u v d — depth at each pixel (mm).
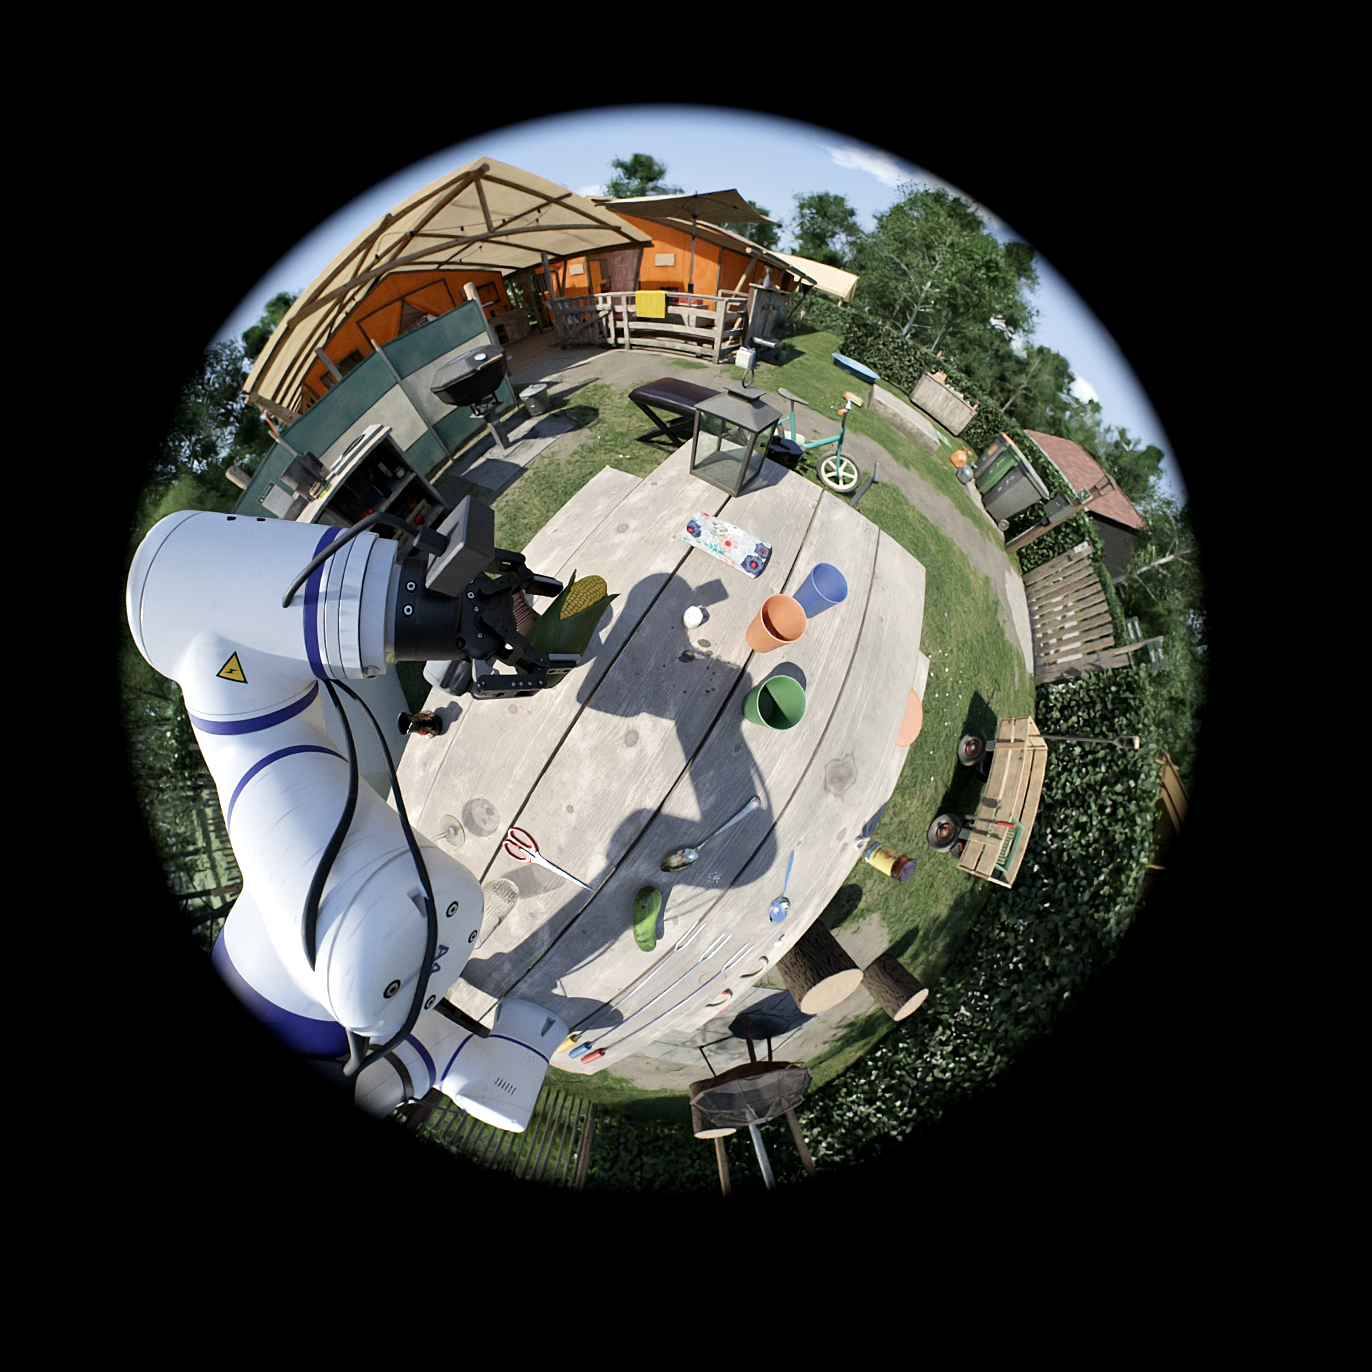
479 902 77
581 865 359
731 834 376
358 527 61
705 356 2253
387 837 57
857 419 1939
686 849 357
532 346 2776
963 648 1231
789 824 377
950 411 2118
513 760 401
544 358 2398
